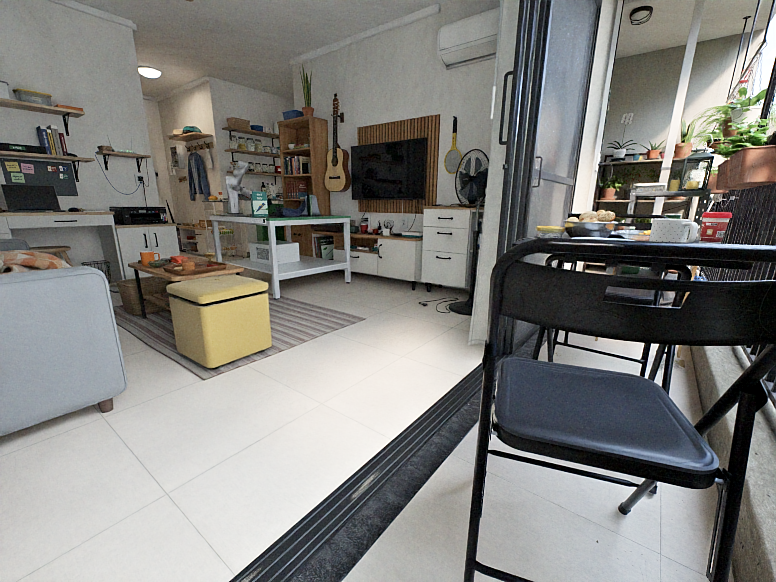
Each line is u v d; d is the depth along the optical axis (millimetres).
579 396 749
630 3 2929
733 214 2419
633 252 449
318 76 4096
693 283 440
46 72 3021
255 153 5385
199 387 1627
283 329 2356
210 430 1322
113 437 1278
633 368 1851
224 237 5473
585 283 490
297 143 4520
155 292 2665
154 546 876
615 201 4178
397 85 3490
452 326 2463
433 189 3463
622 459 577
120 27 3359
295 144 4237
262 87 5327
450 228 3068
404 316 2672
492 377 660
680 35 3595
